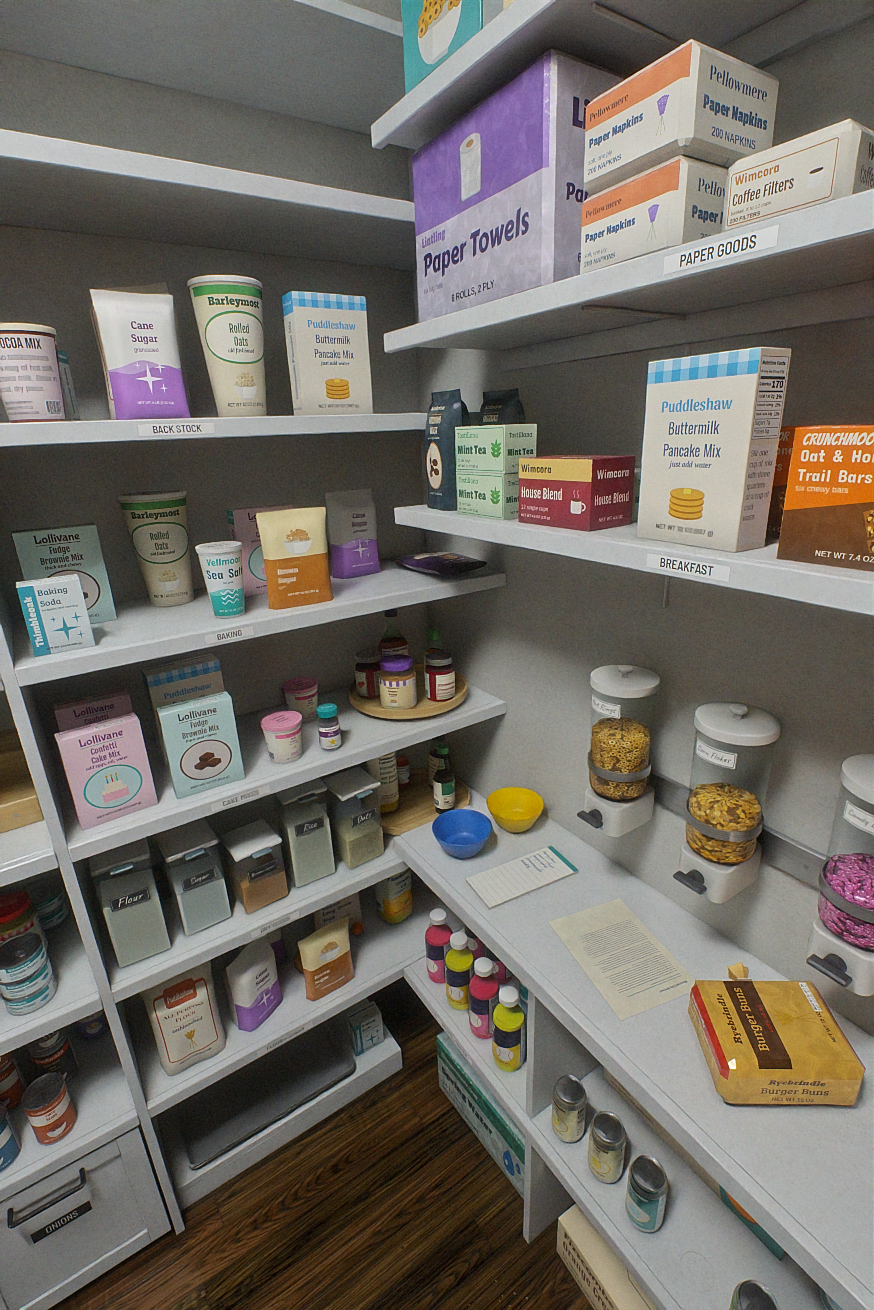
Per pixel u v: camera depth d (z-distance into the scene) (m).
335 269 1.411
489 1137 1.570
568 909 1.250
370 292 1.470
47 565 1.118
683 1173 1.161
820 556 0.632
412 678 1.483
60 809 1.164
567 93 0.787
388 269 1.480
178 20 0.964
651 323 0.992
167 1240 1.447
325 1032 1.850
